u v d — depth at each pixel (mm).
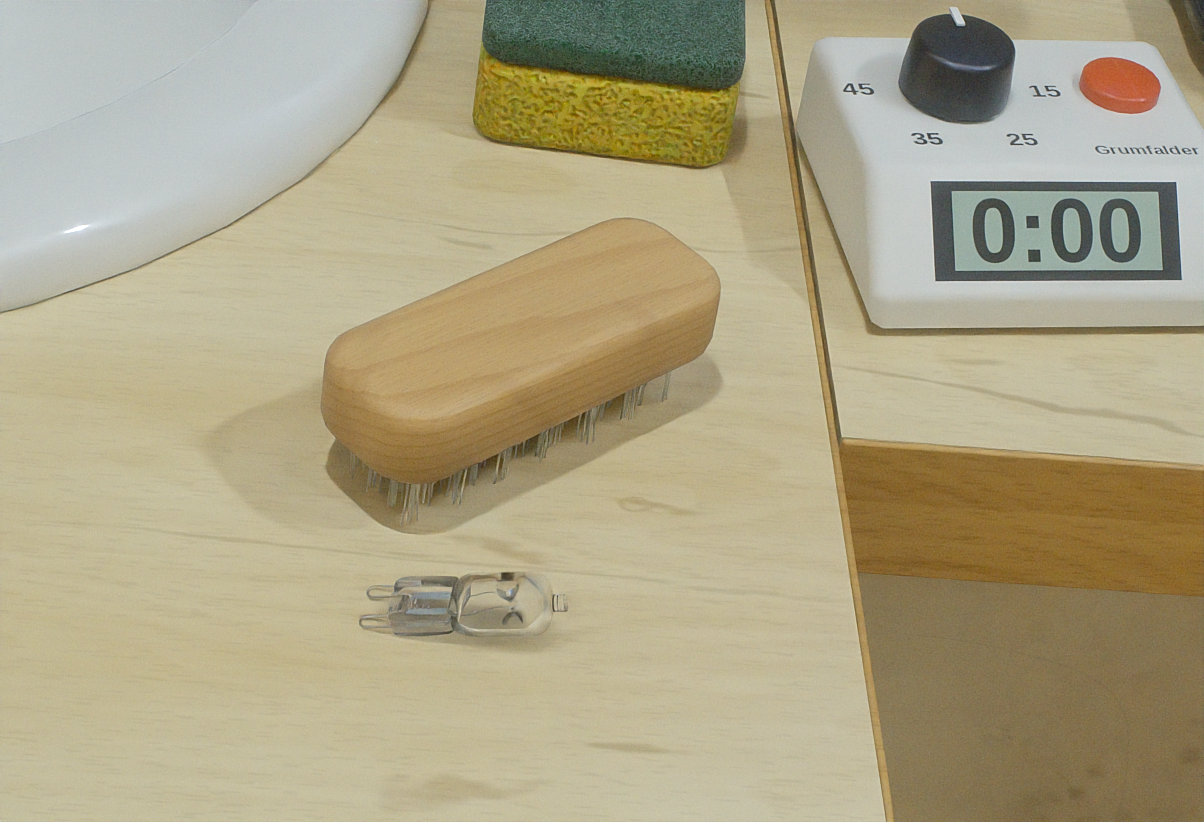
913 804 772
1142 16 819
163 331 653
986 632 731
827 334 685
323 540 607
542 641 593
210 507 610
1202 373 694
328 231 690
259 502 614
